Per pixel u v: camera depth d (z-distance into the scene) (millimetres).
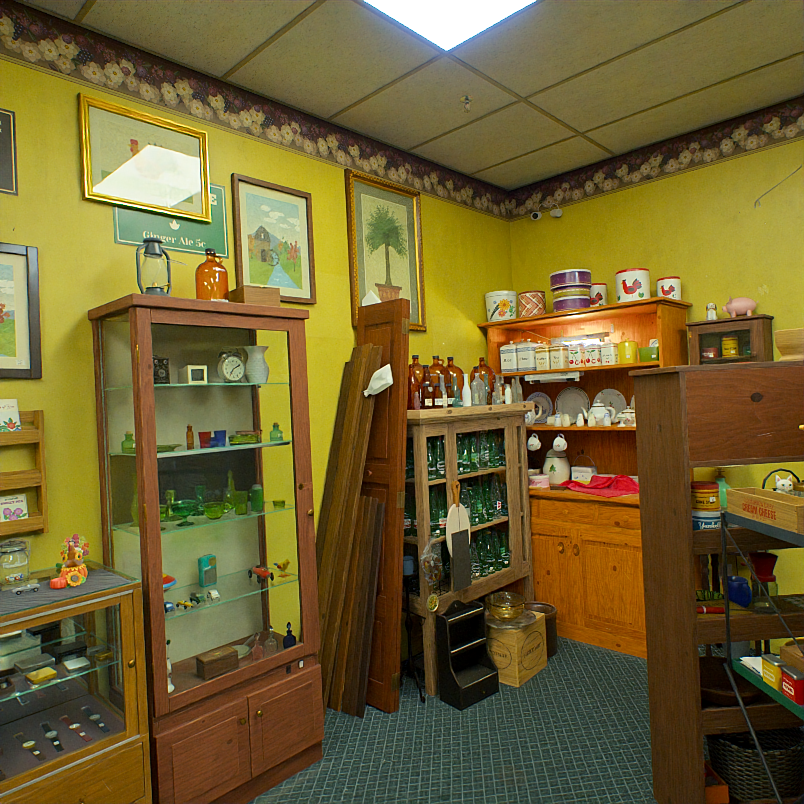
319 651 2813
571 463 4075
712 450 1869
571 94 3013
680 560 1910
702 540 1866
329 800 2247
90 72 2312
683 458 1864
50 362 2177
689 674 1888
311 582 2478
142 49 2457
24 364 2110
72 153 2256
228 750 2179
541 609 3557
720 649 3369
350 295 3231
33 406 2133
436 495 3651
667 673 2030
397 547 2908
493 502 3859
